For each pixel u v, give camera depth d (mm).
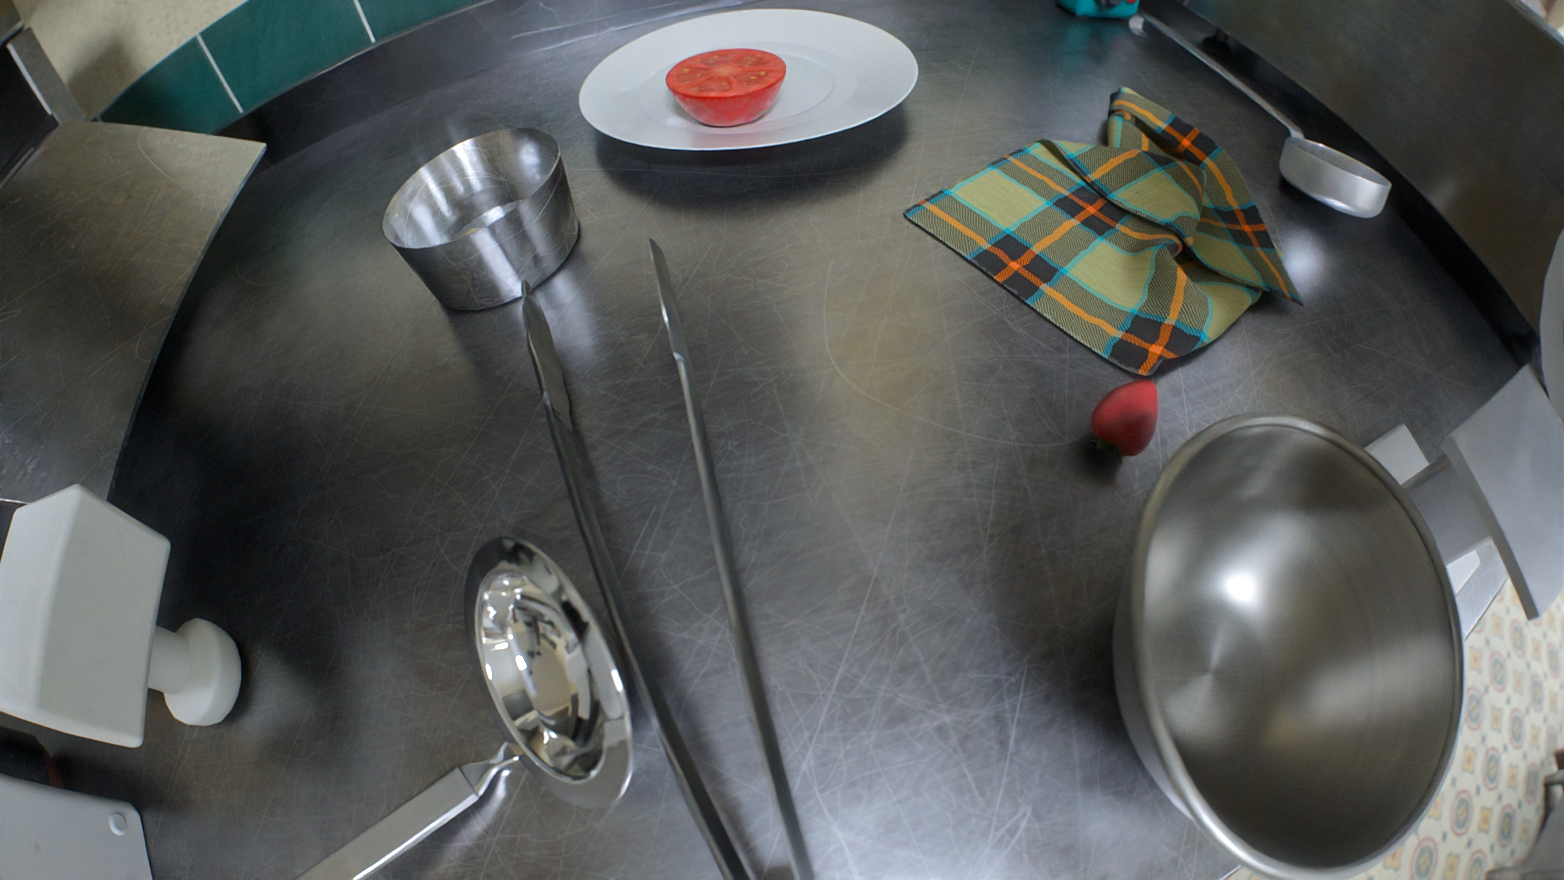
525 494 193
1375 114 267
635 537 185
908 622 168
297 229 299
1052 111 317
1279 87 382
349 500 193
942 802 141
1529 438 70
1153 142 299
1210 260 232
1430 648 102
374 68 347
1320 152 284
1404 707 103
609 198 277
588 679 153
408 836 121
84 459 119
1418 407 200
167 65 245
